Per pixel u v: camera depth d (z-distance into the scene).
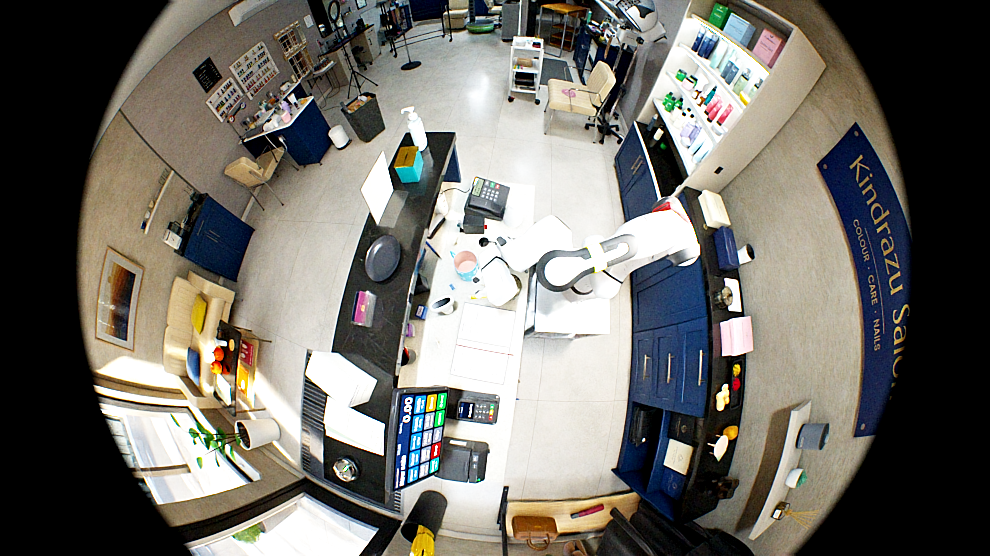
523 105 2.599
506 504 1.090
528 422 1.453
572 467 1.307
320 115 1.999
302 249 1.919
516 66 2.244
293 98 1.645
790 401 0.354
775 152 0.551
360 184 2.169
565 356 1.618
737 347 0.665
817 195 0.331
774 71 0.266
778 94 0.336
